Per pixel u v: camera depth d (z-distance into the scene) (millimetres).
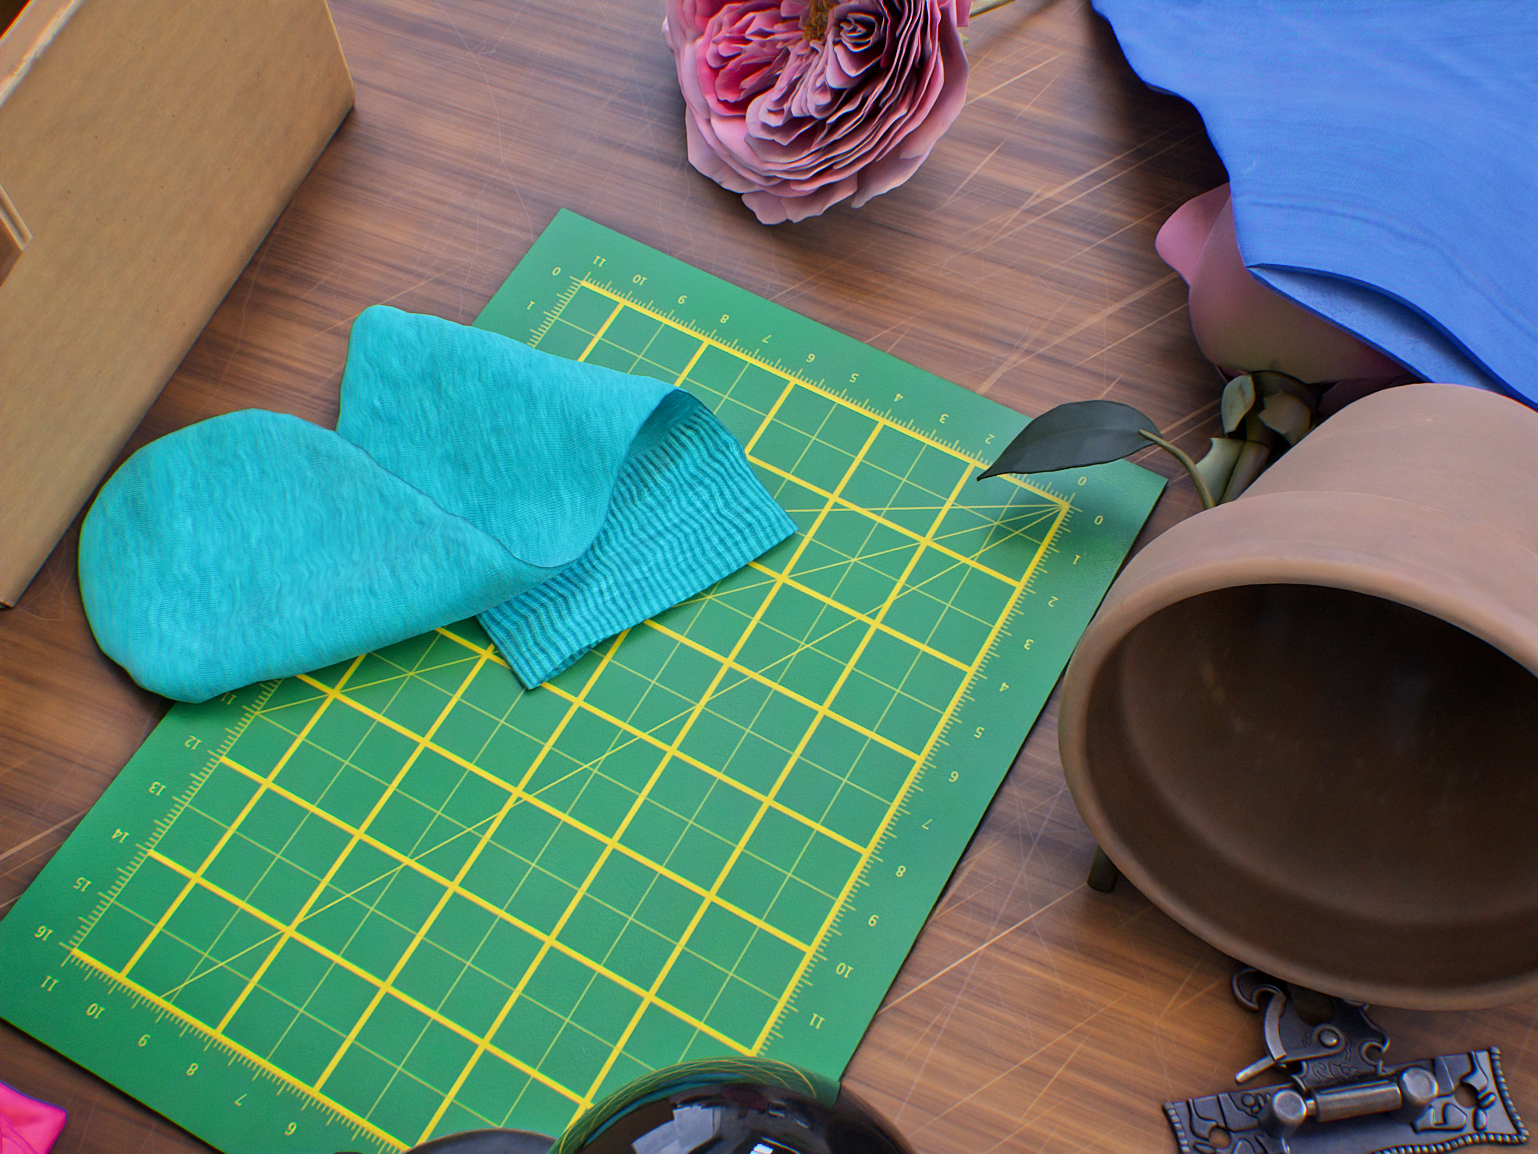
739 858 429
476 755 443
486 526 465
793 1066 334
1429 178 440
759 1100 317
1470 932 396
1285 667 438
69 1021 416
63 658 460
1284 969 406
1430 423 394
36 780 445
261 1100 407
